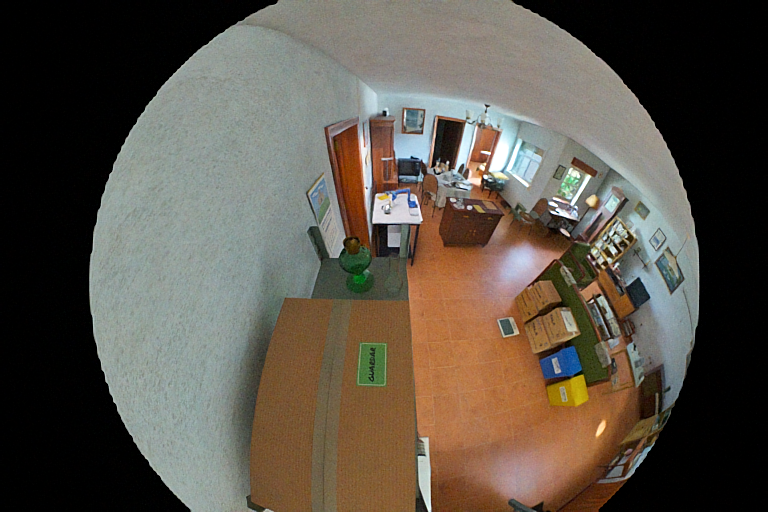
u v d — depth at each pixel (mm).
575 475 779
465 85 1071
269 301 421
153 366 92
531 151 3307
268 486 152
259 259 377
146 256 98
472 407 1646
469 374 1880
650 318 1365
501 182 4128
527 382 1766
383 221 2128
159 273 123
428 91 1950
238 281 305
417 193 4514
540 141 2693
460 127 3607
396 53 482
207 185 192
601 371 1119
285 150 415
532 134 2855
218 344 237
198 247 198
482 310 2412
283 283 493
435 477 1192
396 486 187
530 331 2108
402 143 3963
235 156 238
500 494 956
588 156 2041
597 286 2787
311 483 176
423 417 1601
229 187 247
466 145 3909
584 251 2385
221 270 256
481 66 485
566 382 1380
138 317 82
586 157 2081
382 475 199
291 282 543
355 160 1633
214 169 196
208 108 118
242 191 287
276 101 293
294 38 184
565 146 2082
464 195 3295
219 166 206
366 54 486
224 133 186
